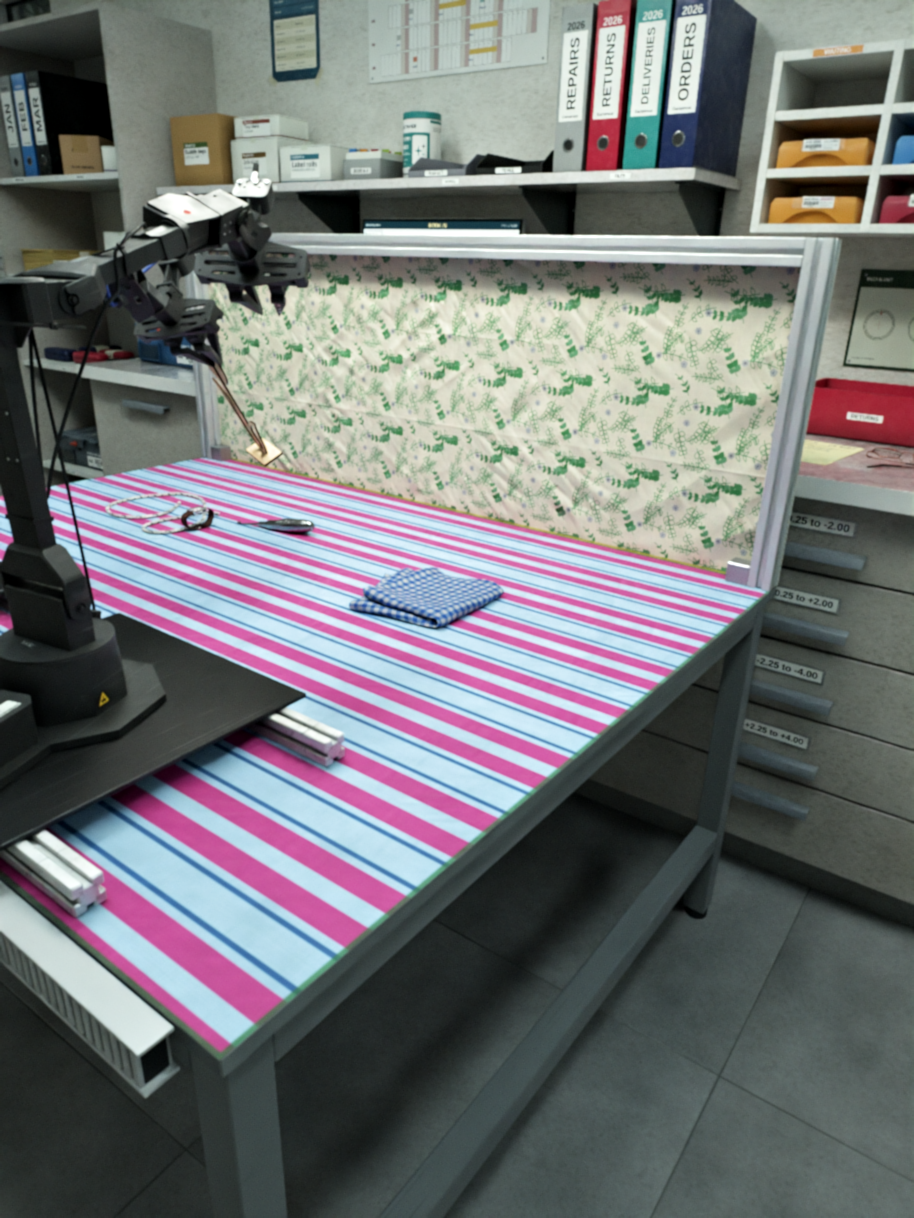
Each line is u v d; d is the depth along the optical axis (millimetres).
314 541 1631
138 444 2641
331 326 1905
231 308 2084
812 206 1686
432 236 1628
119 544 1585
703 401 1447
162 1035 599
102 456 2777
